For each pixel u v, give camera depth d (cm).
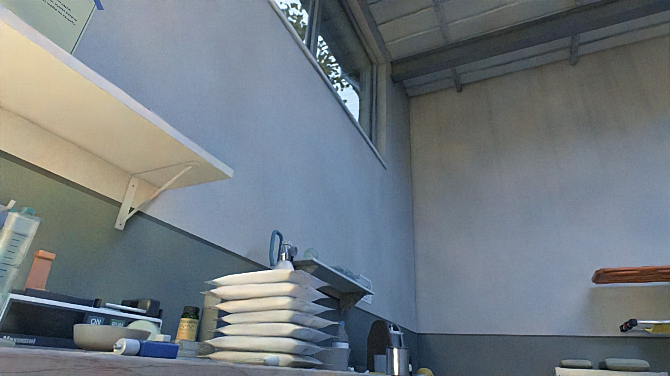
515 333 313.4
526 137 380.7
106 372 21.9
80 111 78.3
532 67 411.2
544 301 314.2
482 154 393.5
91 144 90.2
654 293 285.7
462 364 320.5
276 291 49.0
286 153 180.4
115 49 104.6
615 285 298.1
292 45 201.9
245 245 143.2
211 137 134.6
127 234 100.0
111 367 22.2
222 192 135.8
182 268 114.8
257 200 154.1
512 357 307.3
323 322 52.0
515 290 326.9
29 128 82.5
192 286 117.3
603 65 377.9
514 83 412.5
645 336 277.5
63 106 77.0
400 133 399.4
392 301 294.9
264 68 173.2
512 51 355.2
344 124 255.0
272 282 51.0
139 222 103.7
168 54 121.8
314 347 47.1
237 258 138.1
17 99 75.8
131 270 99.6
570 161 352.6
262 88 169.4
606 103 360.8
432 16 360.6
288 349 45.1
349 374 50.7
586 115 364.2
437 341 336.4
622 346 280.7
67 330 60.1
